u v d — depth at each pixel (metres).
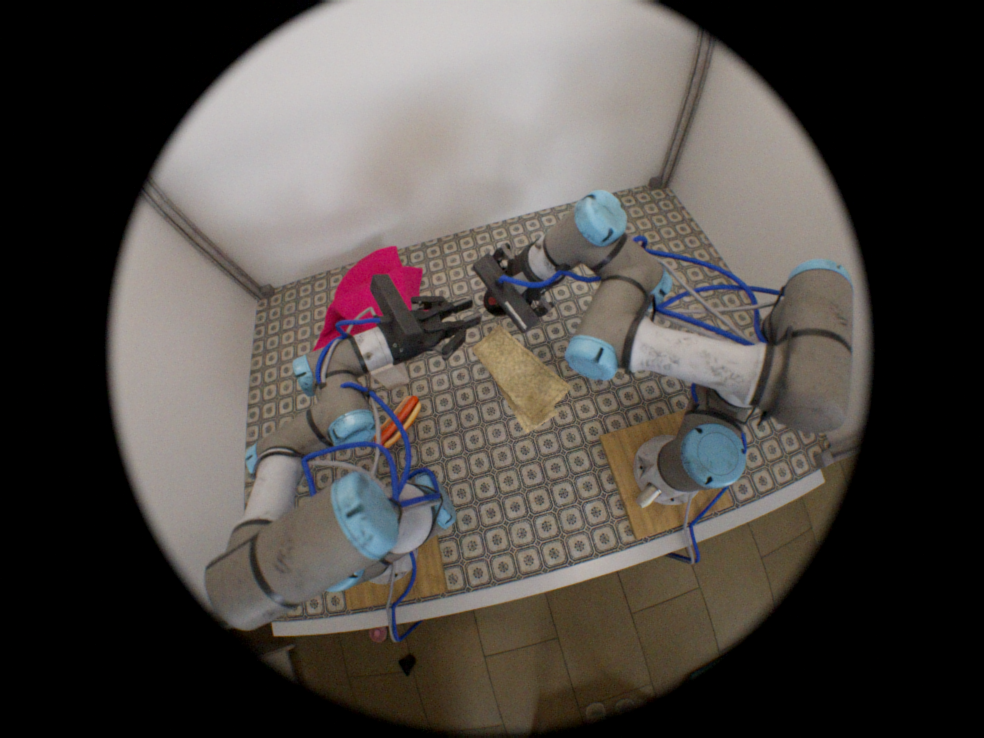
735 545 1.234
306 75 0.529
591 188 0.936
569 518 0.621
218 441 0.679
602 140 0.803
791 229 0.591
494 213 0.937
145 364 0.537
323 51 0.502
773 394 0.273
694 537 0.557
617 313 0.374
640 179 0.942
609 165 0.876
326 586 0.249
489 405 0.734
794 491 0.580
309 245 0.870
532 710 1.070
